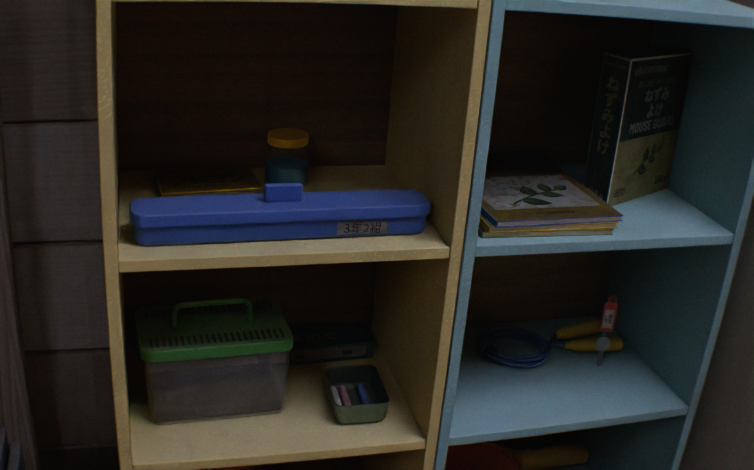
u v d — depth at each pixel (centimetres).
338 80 122.7
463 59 97.8
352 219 103.4
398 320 125.8
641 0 103.1
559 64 130.2
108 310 96.2
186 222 97.6
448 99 102.9
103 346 131.1
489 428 118.6
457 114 100.3
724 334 129.8
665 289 131.7
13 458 105.3
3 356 119.0
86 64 113.8
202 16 114.3
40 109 114.6
